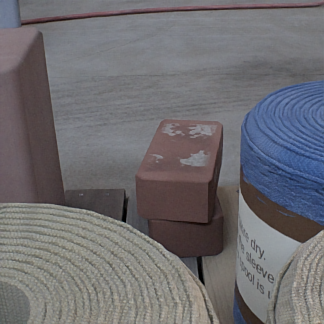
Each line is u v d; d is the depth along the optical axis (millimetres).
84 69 1935
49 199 719
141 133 1416
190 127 825
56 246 333
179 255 729
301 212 444
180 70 1893
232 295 659
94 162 1274
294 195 442
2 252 328
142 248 328
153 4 3014
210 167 707
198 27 2478
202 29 2441
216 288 672
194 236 718
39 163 668
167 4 3004
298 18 2638
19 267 312
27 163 625
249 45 2179
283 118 503
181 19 2640
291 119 500
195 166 710
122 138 1391
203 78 1808
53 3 3160
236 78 1802
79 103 1626
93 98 1662
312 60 1981
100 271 309
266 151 466
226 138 1376
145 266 311
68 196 885
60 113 1558
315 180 424
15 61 596
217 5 2830
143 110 1561
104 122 1489
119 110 1566
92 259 317
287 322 273
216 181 752
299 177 434
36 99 676
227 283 680
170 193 687
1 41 678
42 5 3117
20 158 617
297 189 439
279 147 456
